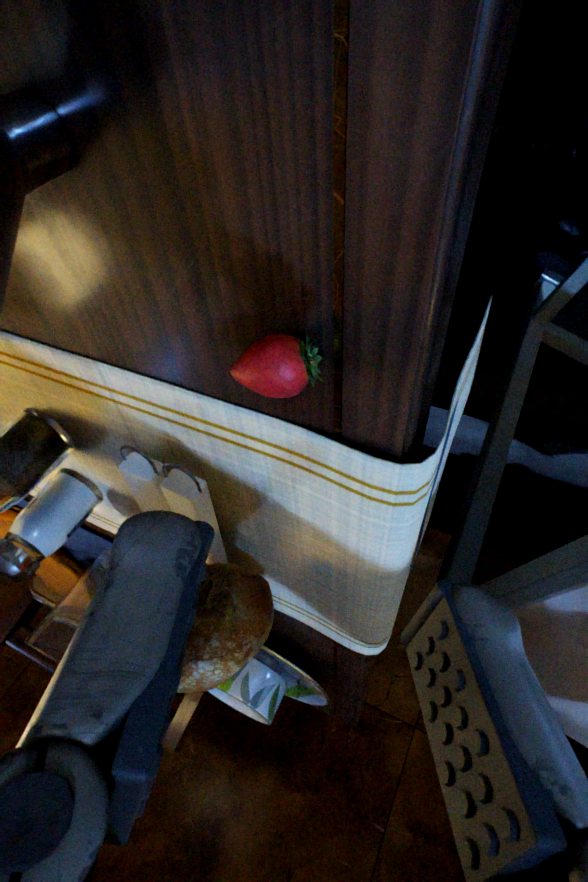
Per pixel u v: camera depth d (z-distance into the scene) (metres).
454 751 0.064
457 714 0.065
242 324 0.175
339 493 0.221
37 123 0.141
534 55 0.647
